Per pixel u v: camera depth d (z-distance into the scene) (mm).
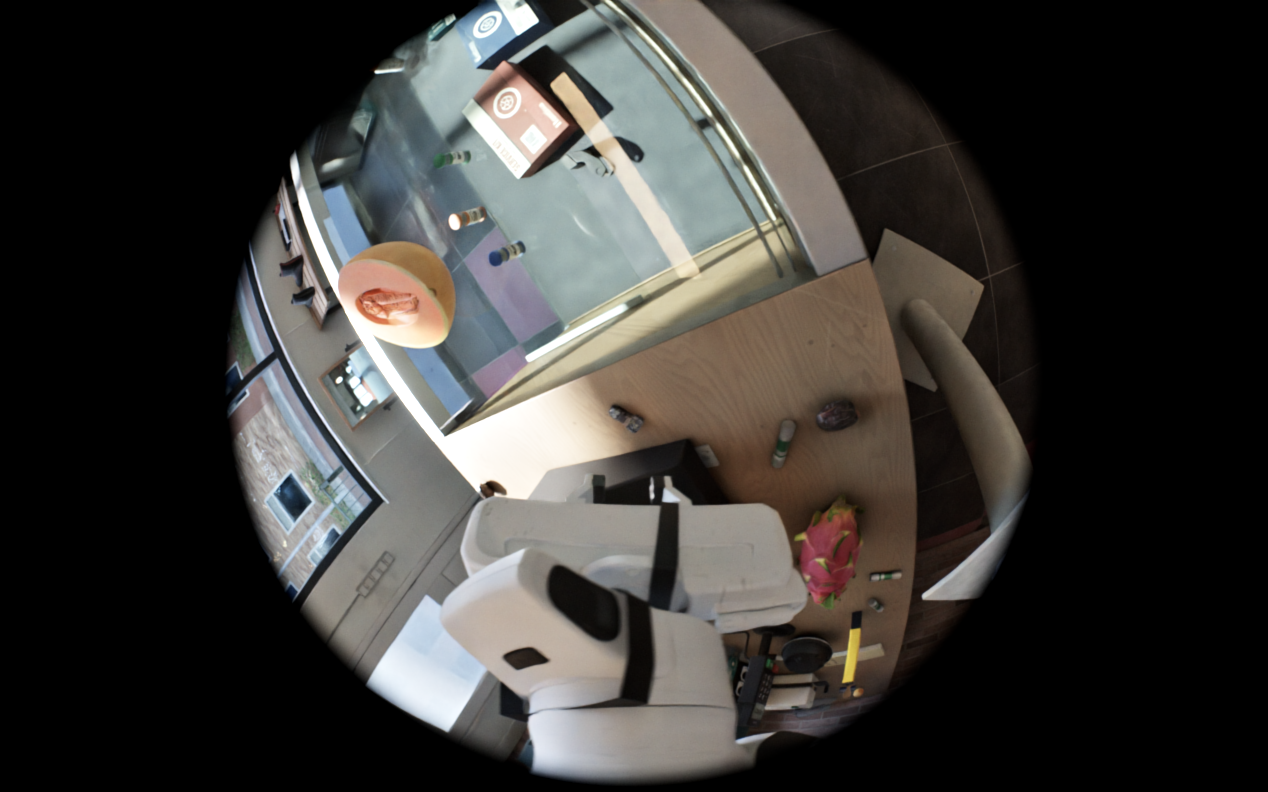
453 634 106
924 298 946
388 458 1902
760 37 684
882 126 715
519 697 112
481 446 532
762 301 274
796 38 640
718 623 162
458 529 2138
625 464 395
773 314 275
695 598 165
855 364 270
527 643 97
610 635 100
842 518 328
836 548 310
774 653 675
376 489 1736
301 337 1550
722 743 74
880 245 930
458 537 2114
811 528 350
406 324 351
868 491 331
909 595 408
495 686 1756
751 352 300
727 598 166
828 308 255
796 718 1113
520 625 96
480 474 586
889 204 854
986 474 417
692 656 108
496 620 98
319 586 1170
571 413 416
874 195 862
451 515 2134
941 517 1369
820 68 683
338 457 1641
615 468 399
